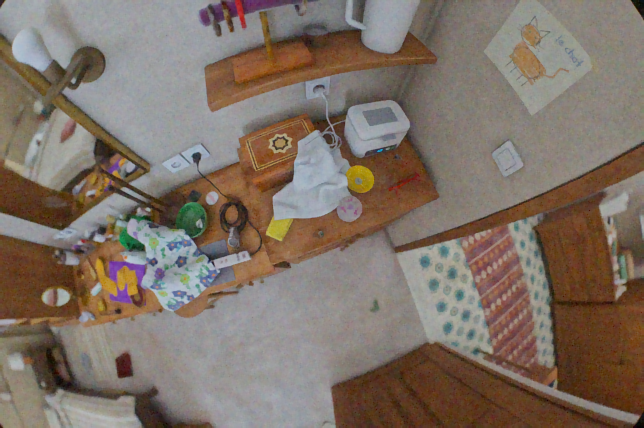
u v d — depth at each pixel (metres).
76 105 0.255
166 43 0.286
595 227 0.776
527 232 1.545
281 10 0.329
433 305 1.400
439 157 0.722
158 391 1.149
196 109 0.504
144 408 0.896
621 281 0.491
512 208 0.461
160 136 0.520
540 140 0.307
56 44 0.111
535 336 1.259
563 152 0.255
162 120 0.472
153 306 0.679
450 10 0.344
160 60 0.314
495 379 0.630
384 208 0.700
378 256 1.497
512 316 1.338
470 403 0.559
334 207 0.688
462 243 1.517
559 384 0.947
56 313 0.474
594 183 0.194
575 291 1.001
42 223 0.408
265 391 1.227
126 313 0.661
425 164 0.826
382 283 1.449
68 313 0.553
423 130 0.747
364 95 0.726
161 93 0.395
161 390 1.156
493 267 1.461
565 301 1.144
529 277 1.429
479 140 0.505
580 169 0.223
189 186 0.811
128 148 0.482
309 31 0.382
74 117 0.257
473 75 0.414
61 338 1.126
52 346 0.917
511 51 0.268
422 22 0.429
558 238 1.199
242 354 1.302
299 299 1.418
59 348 1.006
